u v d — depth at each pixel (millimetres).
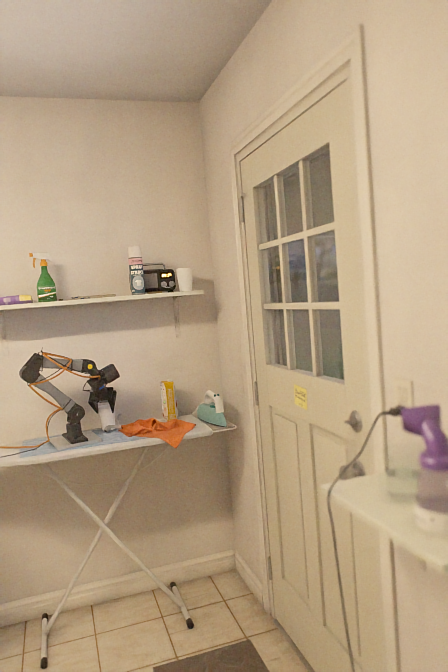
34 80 2286
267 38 1873
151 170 2650
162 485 2749
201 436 2366
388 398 1403
